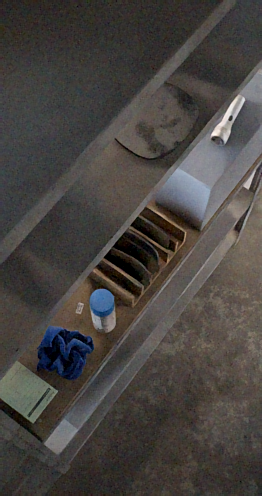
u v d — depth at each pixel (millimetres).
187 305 2642
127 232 1732
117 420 2537
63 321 1772
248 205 2417
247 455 2488
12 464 1551
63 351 1697
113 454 2485
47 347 1722
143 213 1871
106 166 1142
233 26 1275
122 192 1121
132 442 2504
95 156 804
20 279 1053
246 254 2832
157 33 844
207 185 1642
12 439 1331
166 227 1844
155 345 2539
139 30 846
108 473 2457
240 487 2441
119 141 1163
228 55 1245
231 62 1238
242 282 2778
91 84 810
